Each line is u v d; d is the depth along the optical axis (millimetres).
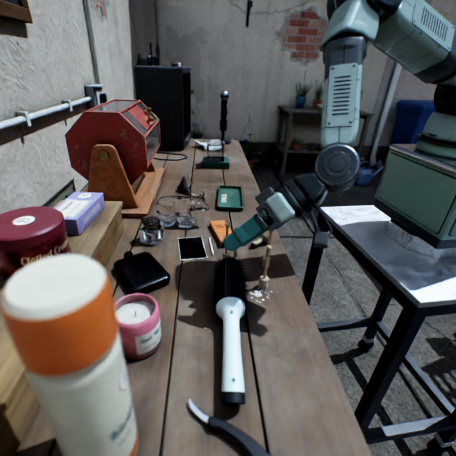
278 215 500
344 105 487
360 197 3130
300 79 3515
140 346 478
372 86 3588
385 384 740
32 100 922
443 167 653
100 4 1511
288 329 567
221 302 552
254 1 3126
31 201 924
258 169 3823
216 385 462
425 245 752
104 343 255
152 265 690
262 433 404
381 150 3986
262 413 429
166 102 1538
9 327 220
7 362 373
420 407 1195
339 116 489
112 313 263
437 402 1016
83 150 895
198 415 414
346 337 1486
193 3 3111
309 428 412
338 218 929
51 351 225
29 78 906
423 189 707
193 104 3598
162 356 504
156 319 482
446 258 751
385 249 778
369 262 759
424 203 706
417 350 1431
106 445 308
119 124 864
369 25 497
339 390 462
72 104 1145
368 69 3494
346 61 490
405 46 575
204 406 433
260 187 3262
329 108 495
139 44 2412
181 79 1482
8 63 810
